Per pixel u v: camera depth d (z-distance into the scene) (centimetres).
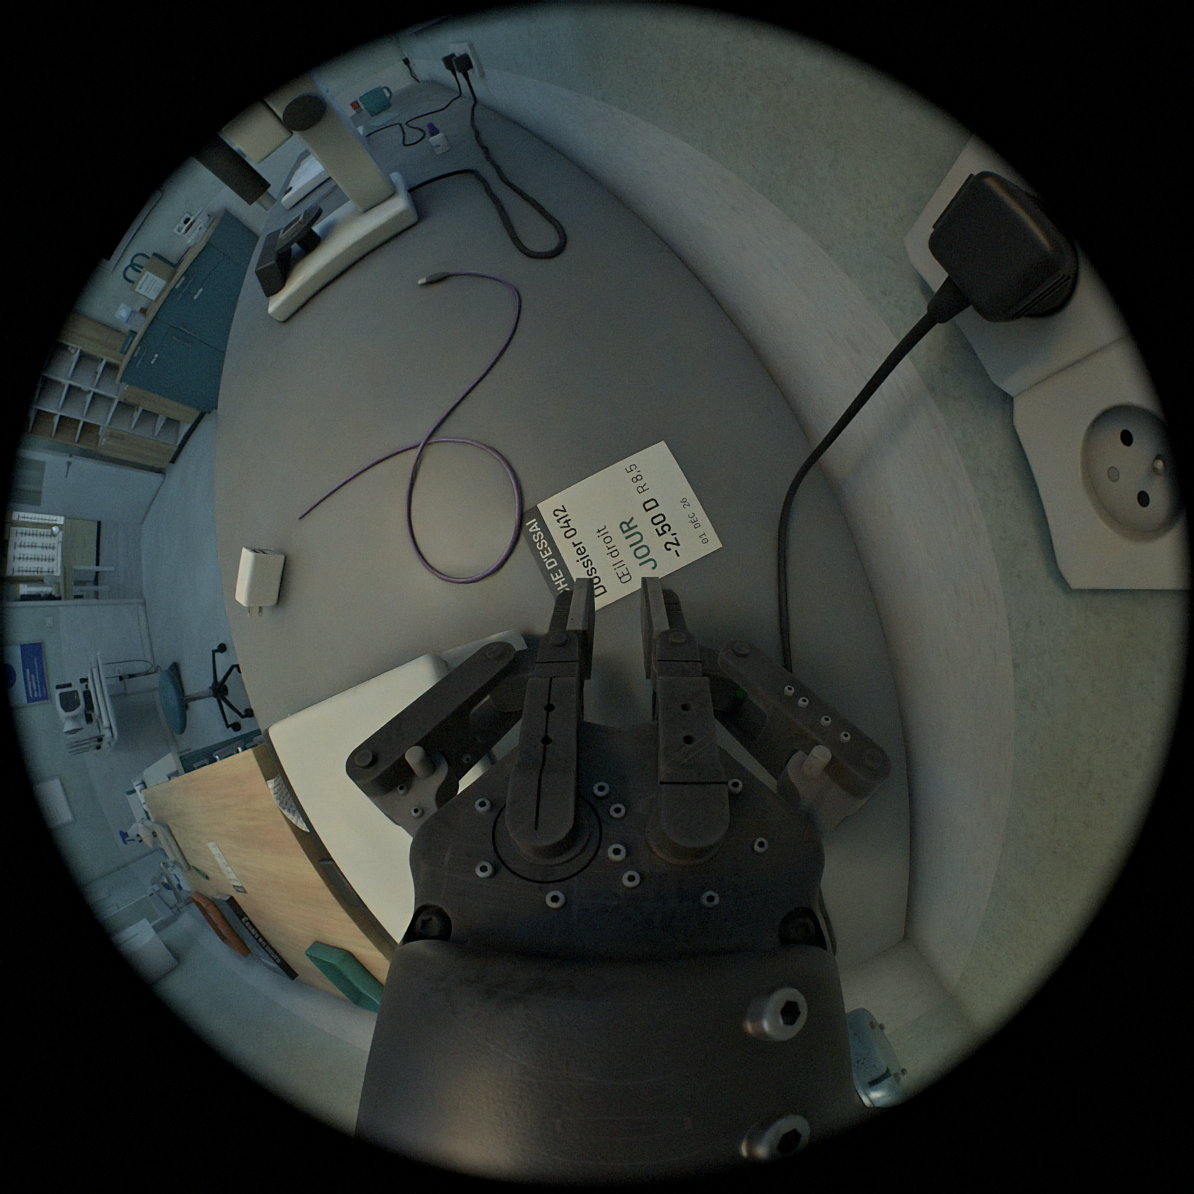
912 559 15.7
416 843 5.4
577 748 7.2
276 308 23.2
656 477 21.0
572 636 10.8
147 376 73.1
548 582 21.9
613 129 13.7
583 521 21.6
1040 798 6.6
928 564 14.4
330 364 24.6
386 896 12.0
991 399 6.8
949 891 13.2
